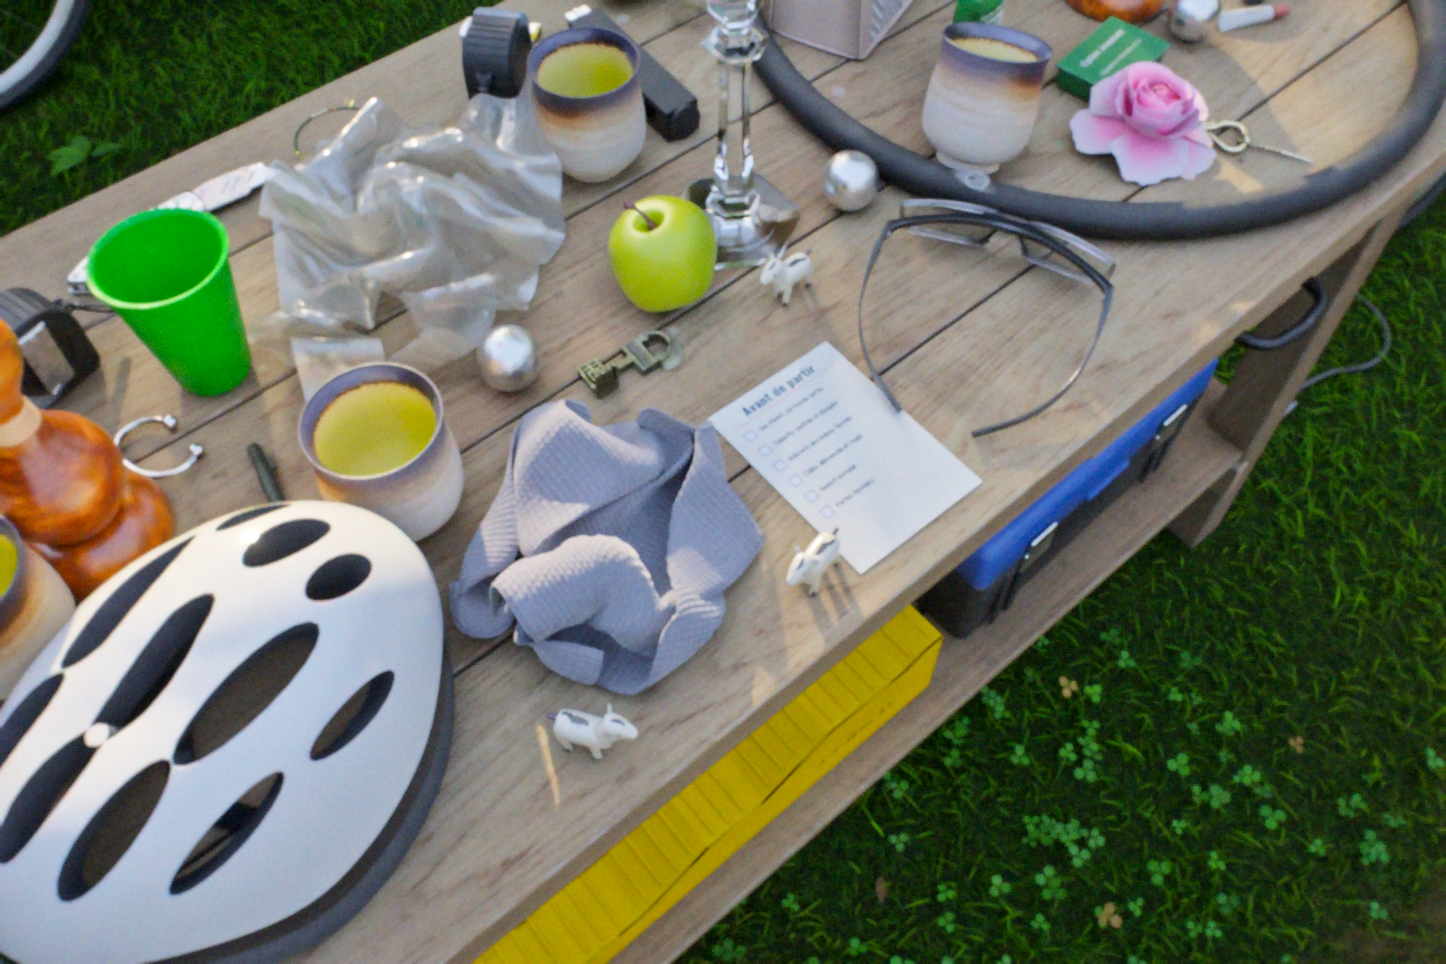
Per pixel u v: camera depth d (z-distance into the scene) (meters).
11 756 0.535
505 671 0.688
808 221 0.899
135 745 0.532
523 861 0.626
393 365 0.701
